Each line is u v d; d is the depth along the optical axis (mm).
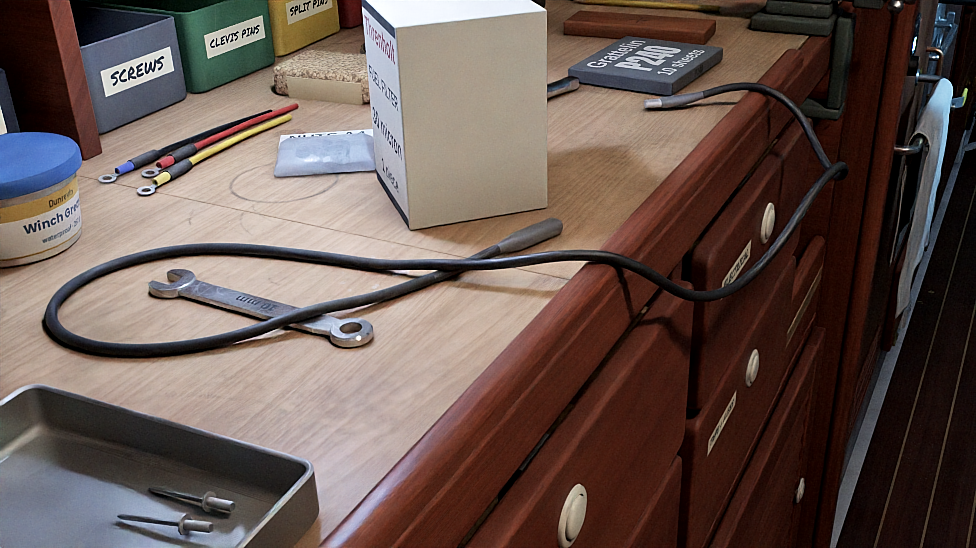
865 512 1686
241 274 585
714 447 802
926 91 2103
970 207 2711
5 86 722
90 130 752
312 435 448
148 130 809
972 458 1798
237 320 539
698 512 796
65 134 751
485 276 573
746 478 1012
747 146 768
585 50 967
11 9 720
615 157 724
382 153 668
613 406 545
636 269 556
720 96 835
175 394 480
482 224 634
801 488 1319
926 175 1310
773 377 987
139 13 861
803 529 1483
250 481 410
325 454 436
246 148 766
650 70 860
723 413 807
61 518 401
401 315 538
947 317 2221
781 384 1139
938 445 1833
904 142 1537
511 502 466
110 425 434
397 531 387
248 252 603
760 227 794
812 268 1192
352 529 373
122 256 596
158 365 503
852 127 1205
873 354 1716
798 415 1213
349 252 605
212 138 772
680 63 875
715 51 903
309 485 385
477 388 451
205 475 419
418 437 444
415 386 479
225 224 647
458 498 428
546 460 492
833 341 1334
